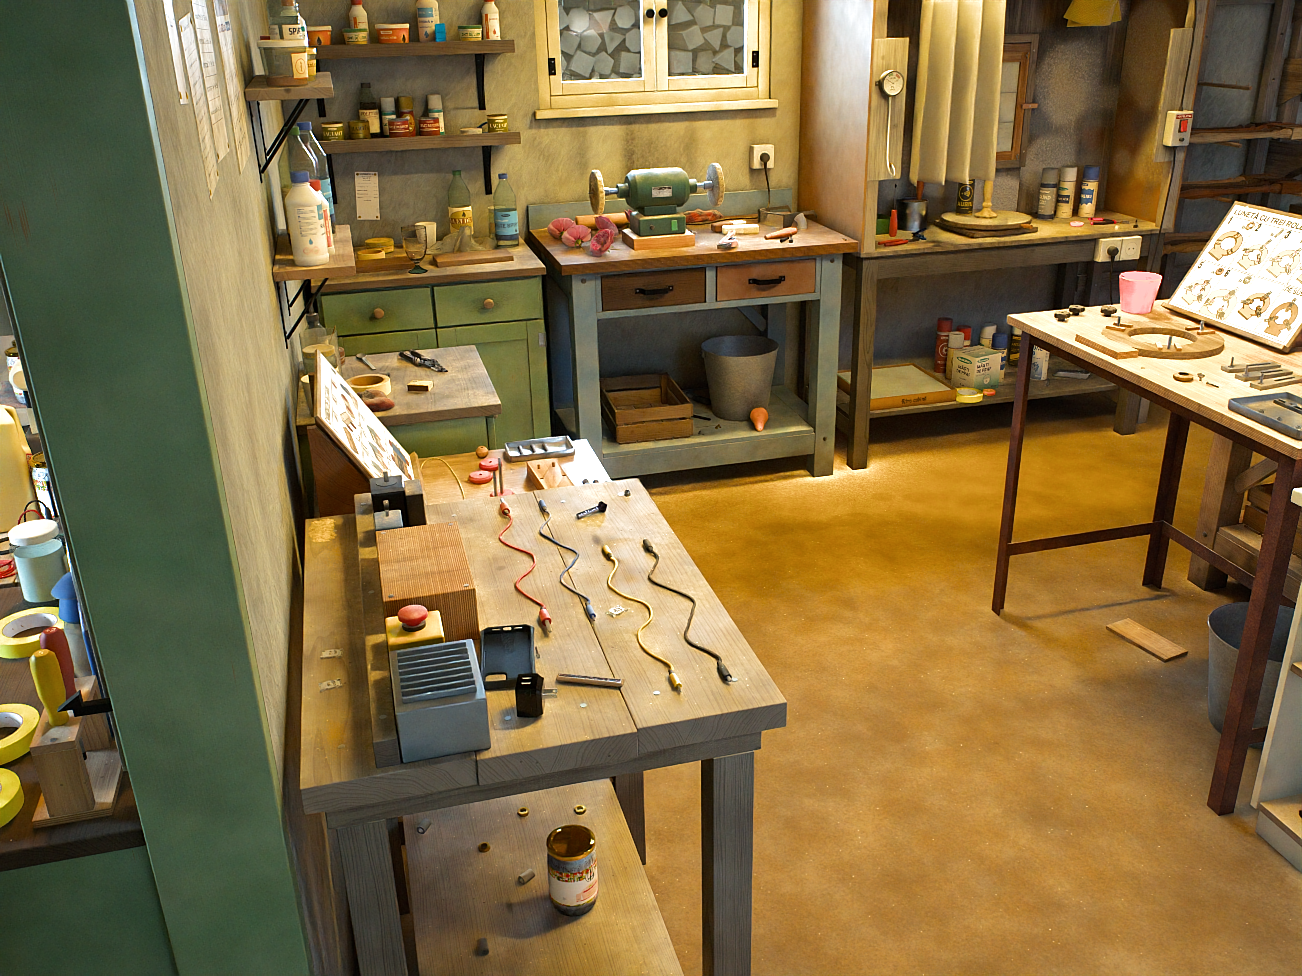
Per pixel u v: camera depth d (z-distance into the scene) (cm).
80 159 104.4
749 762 159.0
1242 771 254.3
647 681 156.7
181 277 112.2
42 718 141.7
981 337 487.9
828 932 228.6
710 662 160.8
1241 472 338.4
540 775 150.5
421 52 383.9
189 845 134.4
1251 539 335.5
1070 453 457.7
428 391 273.2
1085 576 363.0
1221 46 485.2
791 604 350.3
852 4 392.3
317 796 138.0
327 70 398.5
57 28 100.1
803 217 425.5
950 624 337.5
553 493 216.2
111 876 142.9
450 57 407.3
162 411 114.8
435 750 141.3
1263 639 240.2
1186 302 305.0
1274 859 244.9
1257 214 296.1
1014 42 437.4
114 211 106.8
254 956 142.8
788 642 330.0
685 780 273.4
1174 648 320.6
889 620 340.3
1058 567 368.9
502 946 195.3
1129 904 233.8
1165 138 423.1
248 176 210.9
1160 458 451.1
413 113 406.1
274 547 170.7
